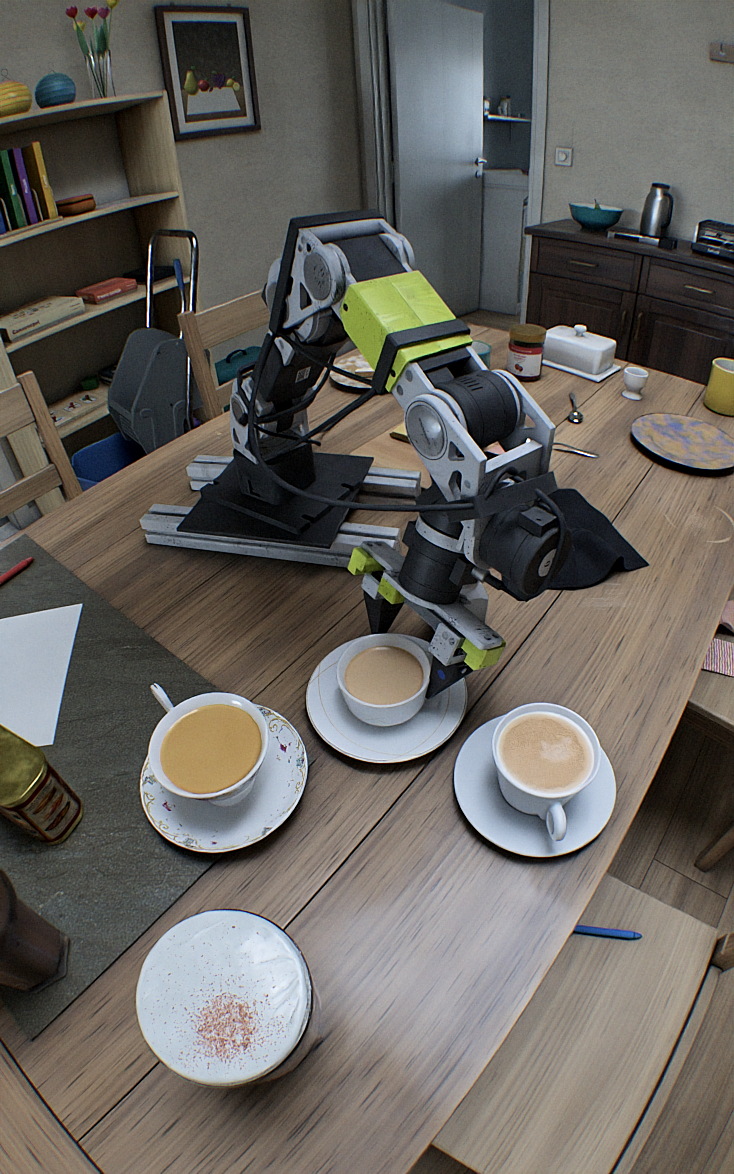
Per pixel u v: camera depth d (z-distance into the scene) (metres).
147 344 1.653
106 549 0.761
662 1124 0.745
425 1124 0.302
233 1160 0.285
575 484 0.815
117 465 1.849
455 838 0.454
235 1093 0.319
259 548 0.715
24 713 0.557
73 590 0.697
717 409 0.983
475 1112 0.499
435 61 2.433
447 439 0.372
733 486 0.806
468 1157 0.464
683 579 0.660
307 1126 0.303
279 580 0.693
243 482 0.720
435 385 0.378
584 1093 0.501
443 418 0.365
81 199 1.495
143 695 0.572
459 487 0.427
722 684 0.892
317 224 0.388
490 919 0.404
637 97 1.716
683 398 1.037
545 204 2.264
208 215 2.176
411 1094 0.317
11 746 0.434
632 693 0.546
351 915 0.413
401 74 2.337
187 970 0.240
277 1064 0.216
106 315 2.032
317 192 2.553
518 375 1.081
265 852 0.453
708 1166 0.670
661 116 1.714
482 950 0.387
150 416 1.581
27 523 2.162
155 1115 0.304
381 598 0.532
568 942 0.631
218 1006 0.228
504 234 3.424
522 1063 0.534
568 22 1.643
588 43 1.666
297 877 0.437
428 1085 0.321
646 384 1.084
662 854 1.130
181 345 1.528
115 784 0.497
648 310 1.915
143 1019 0.224
